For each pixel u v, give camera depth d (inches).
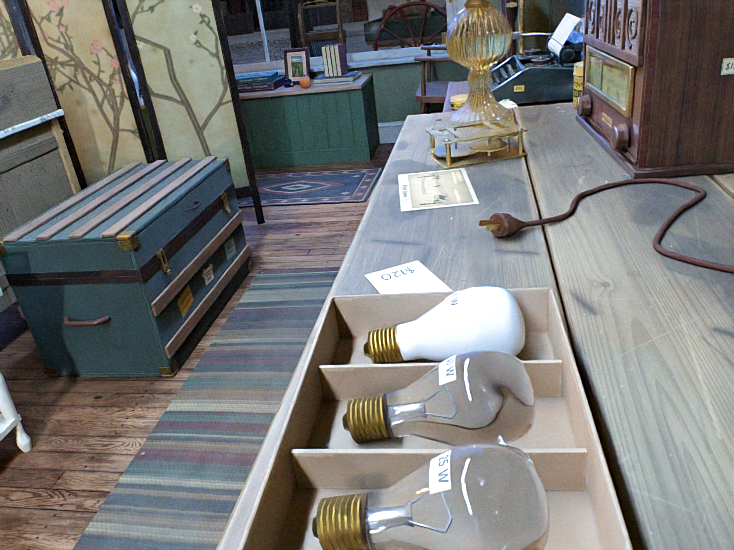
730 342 15.88
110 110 109.14
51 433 69.94
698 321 16.91
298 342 81.50
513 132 32.01
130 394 75.26
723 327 16.52
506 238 23.39
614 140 28.76
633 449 12.91
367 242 24.55
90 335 76.36
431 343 15.32
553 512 11.50
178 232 79.87
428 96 137.46
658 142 26.88
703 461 12.38
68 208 80.65
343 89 149.32
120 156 113.13
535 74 63.14
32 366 83.90
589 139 34.19
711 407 13.78
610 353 16.05
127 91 106.67
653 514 11.37
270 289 96.72
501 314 14.68
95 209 79.19
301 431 13.52
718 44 24.84
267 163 161.87
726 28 24.54
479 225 23.23
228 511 56.24
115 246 69.48
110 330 75.46
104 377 79.38
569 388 13.67
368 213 27.52
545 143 34.43
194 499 58.05
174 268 78.57
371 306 17.30
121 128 110.46
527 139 35.65
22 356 86.71
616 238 22.30
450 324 14.99
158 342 75.26
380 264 22.53
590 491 11.68
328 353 16.47
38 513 58.80
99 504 59.03
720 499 11.49
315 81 154.85
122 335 75.54
